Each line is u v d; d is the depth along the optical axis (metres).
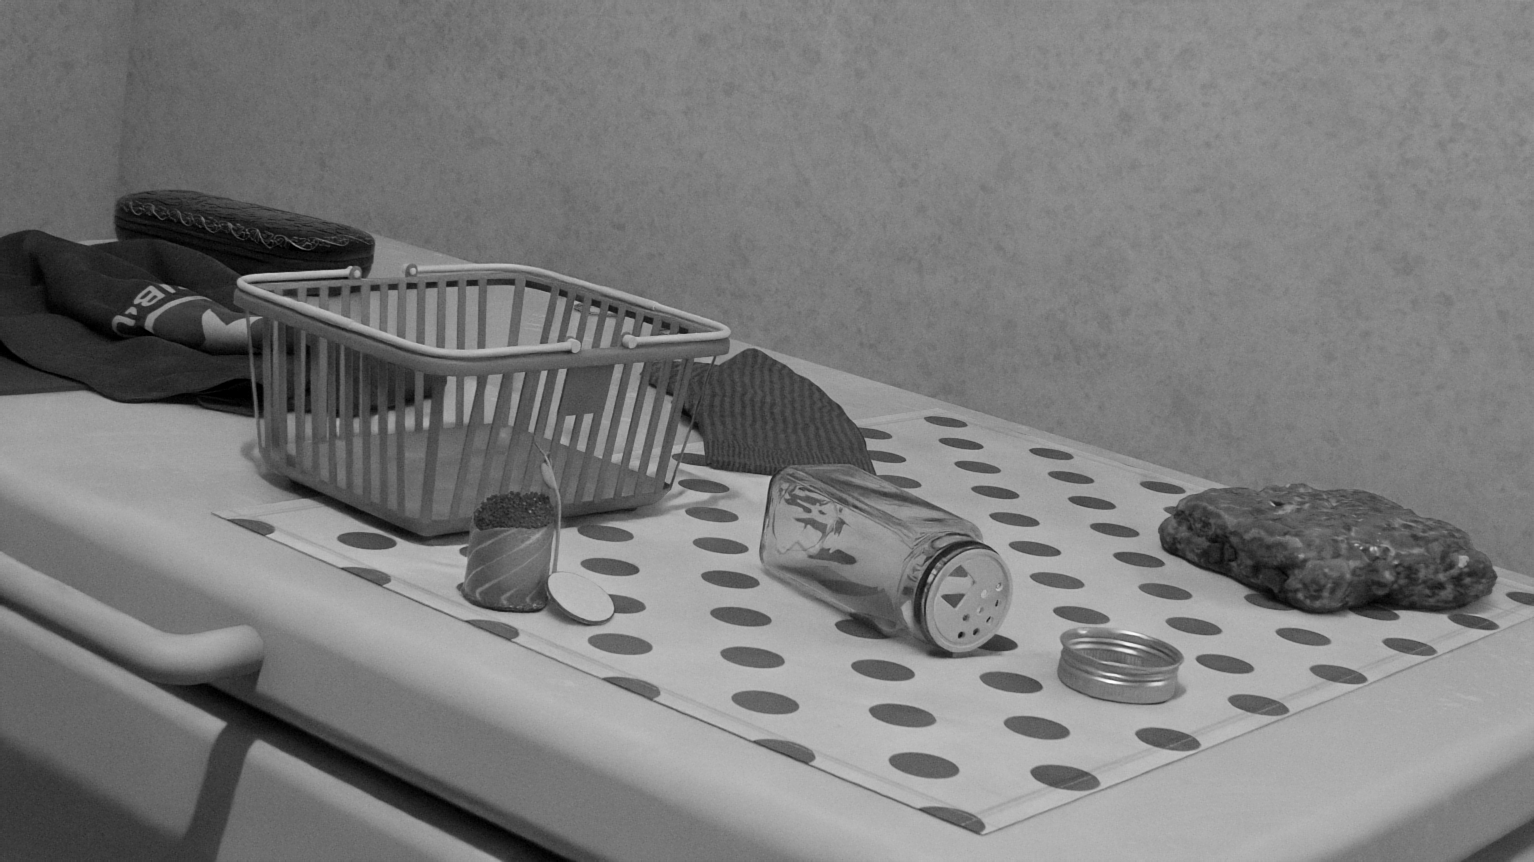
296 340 1.001
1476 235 1.306
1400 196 1.331
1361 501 1.133
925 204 1.525
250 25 1.898
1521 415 1.298
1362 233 1.347
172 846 0.964
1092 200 1.452
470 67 1.754
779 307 1.601
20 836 1.030
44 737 1.012
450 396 1.238
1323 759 0.880
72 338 1.217
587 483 1.097
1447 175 1.313
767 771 0.797
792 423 1.247
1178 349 1.425
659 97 1.649
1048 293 1.476
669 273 1.656
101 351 1.204
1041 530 1.139
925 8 1.513
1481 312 1.308
